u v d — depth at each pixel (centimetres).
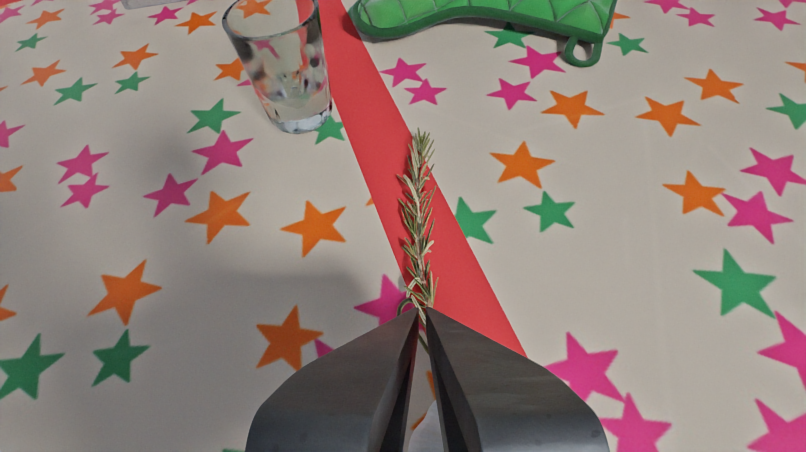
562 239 21.5
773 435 15.8
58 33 37.4
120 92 31.4
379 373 8.6
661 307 19.1
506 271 20.7
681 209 22.0
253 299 20.8
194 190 25.2
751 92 26.7
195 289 21.3
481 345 10.1
